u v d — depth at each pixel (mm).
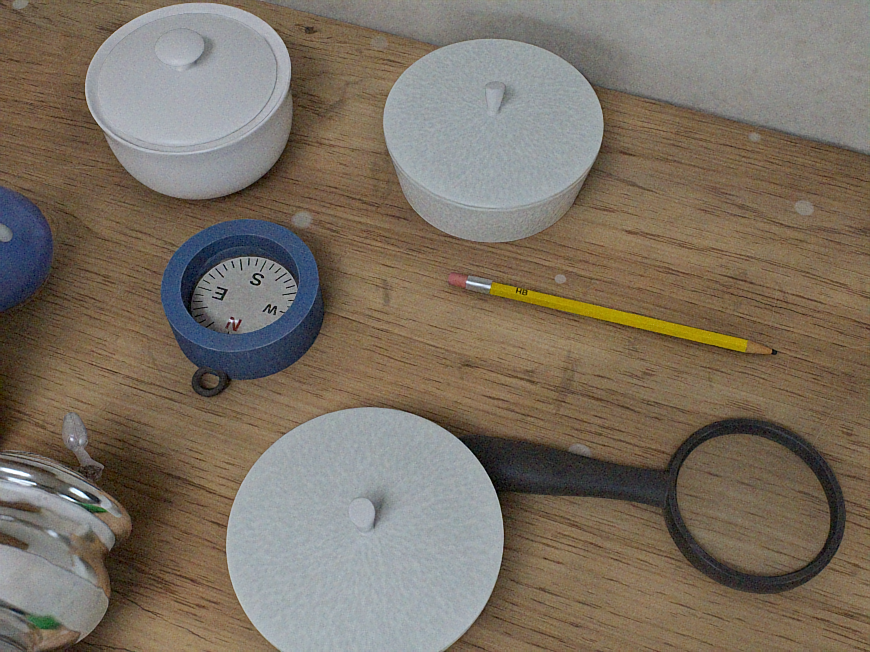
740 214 602
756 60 600
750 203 606
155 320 567
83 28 677
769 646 480
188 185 573
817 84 599
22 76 656
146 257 588
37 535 423
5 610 414
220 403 542
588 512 512
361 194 609
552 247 591
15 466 431
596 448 529
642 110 641
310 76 656
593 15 612
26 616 418
